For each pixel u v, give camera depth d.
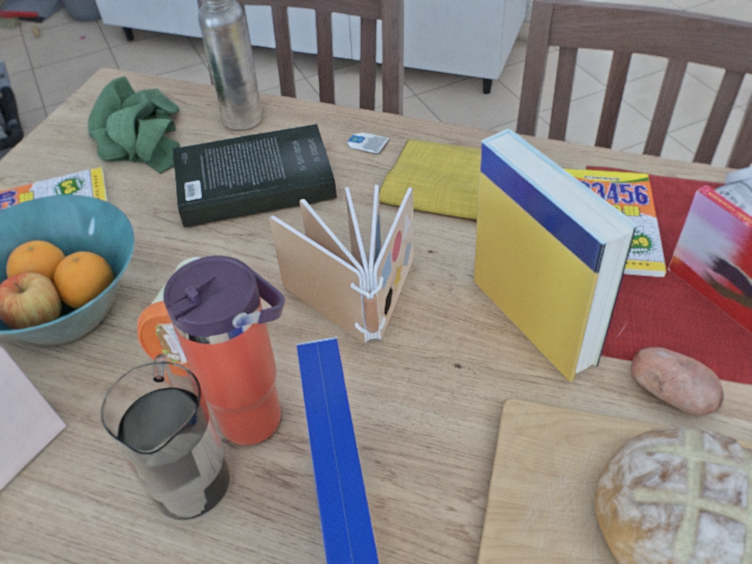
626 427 0.835
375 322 0.909
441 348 0.951
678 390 0.836
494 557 0.742
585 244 0.757
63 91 2.811
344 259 0.903
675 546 0.656
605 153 1.206
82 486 0.843
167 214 1.156
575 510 0.771
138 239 1.120
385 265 0.905
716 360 0.917
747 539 0.654
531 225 0.833
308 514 0.806
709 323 0.957
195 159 1.181
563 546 0.746
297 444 0.866
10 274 0.983
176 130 1.309
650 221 1.078
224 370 0.738
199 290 0.720
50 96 2.792
